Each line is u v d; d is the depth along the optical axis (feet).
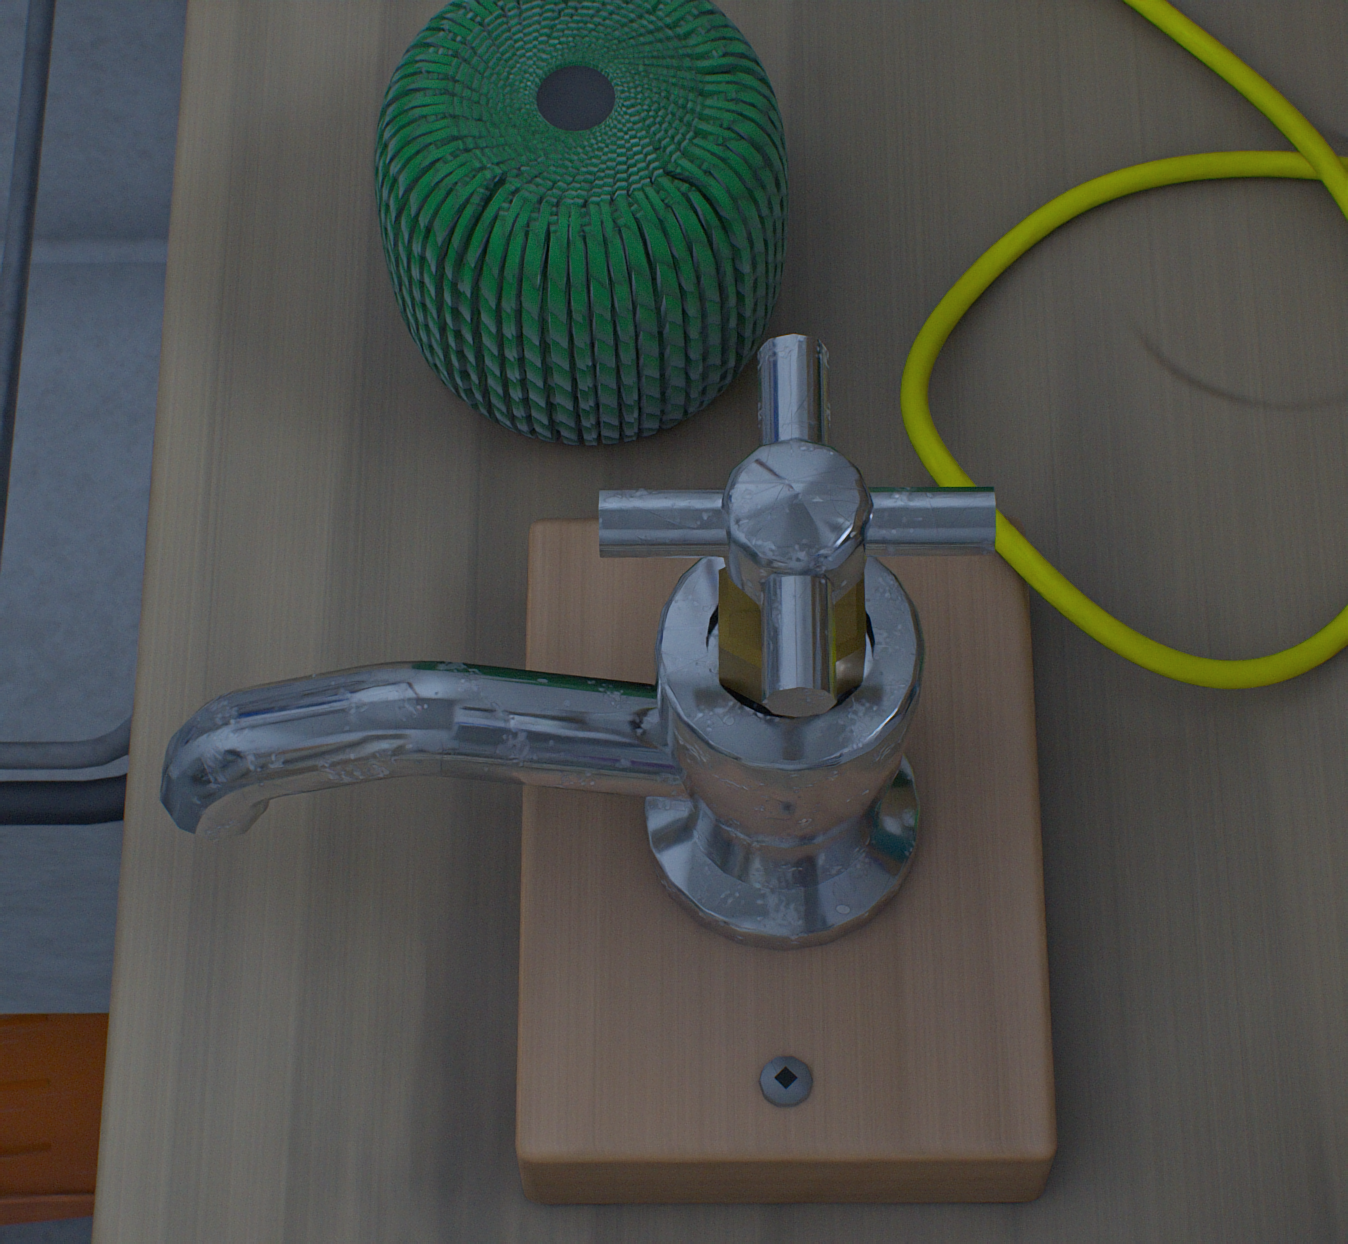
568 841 1.889
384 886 1.983
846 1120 1.816
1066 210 2.163
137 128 3.804
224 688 2.041
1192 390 2.124
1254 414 2.116
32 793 2.909
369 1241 1.890
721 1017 1.842
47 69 3.219
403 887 1.983
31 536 3.828
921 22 2.250
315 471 2.105
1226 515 2.085
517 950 1.965
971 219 2.181
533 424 2.061
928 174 2.197
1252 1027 1.939
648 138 1.922
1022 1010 1.842
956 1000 1.845
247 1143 1.916
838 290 2.159
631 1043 1.836
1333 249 2.168
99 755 2.897
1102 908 1.972
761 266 1.985
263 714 1.764
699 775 1.706
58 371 3.923
